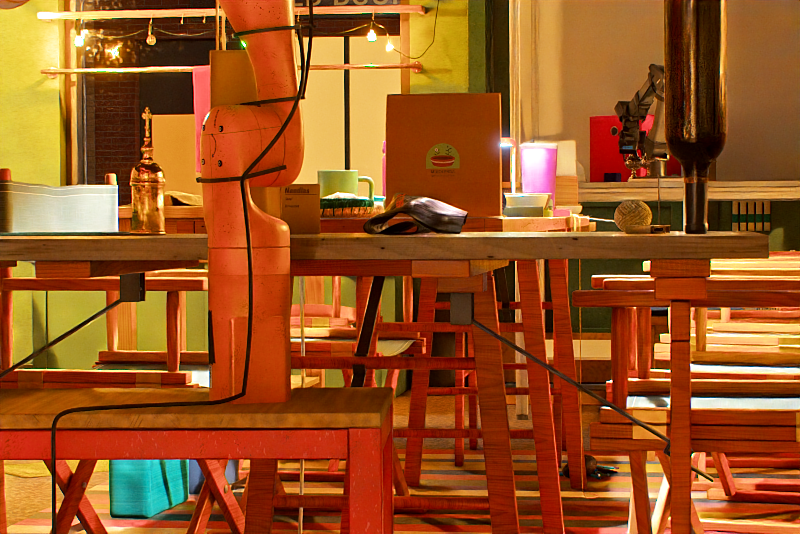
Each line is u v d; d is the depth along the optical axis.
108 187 4.288
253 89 3.025
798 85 8.284
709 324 5.425
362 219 2.973
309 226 2.735
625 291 2.938
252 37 2.204
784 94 8.293
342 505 3.405
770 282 3.419
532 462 6.091
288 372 2.206
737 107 8.320
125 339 6.583
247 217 2.122
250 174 2.158
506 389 5.530
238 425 2.066
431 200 2.607
